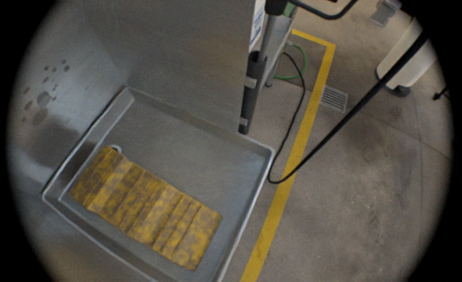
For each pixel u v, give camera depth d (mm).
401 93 1394
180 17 338
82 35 457
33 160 458
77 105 536
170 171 626
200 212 547
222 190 606
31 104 403
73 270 287
